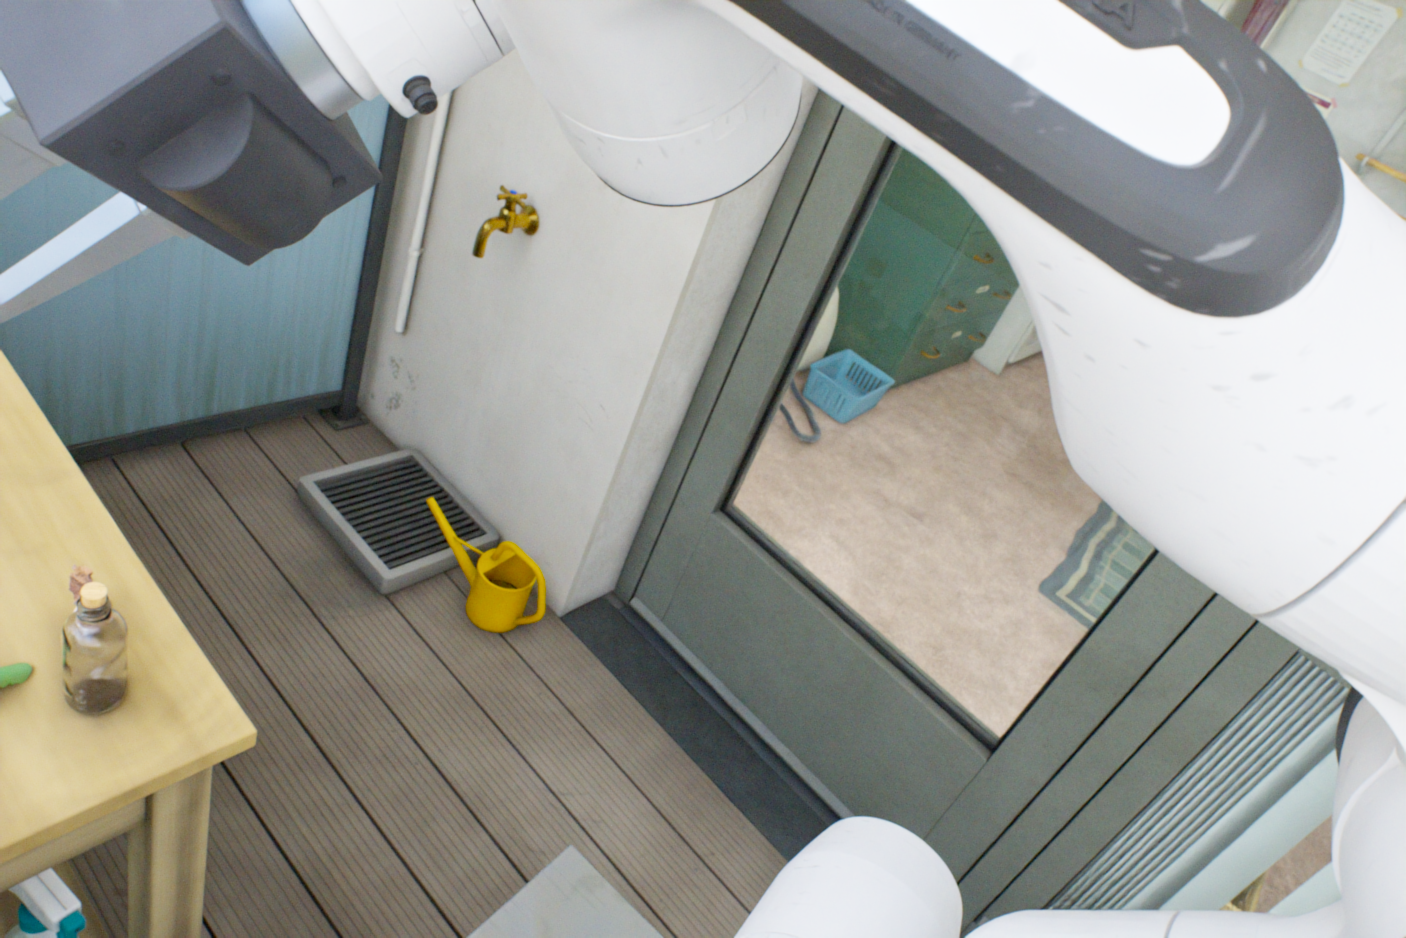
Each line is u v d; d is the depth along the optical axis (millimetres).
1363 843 289
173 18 296
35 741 604
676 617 2084
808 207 1631
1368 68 3865
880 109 223
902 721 1764
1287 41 4015
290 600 1848
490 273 1944
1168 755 1460
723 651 2016
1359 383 221
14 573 693
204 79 310
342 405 2282
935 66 207
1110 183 203
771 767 1959
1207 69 206
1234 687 1374
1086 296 224
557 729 1838
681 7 253
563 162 1740
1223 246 203
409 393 2231
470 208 1935
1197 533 257
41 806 576
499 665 1908
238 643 1731
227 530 1925
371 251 2066
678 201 351
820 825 1889
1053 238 219
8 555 702
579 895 859
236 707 678
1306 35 3968
